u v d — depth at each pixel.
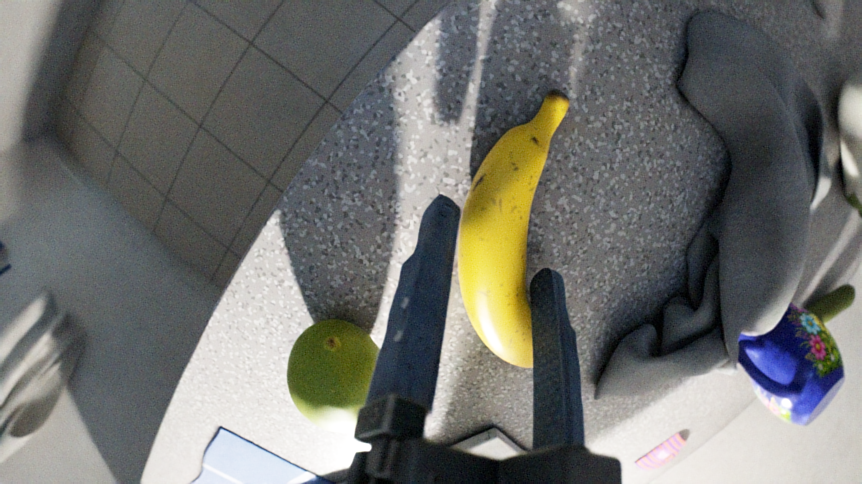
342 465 0.290
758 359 0.206
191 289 1.145
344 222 0.181
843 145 0.139
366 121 0.158
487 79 0.151
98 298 0.778
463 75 0.150
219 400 0.247
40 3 0.394
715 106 0.143
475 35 0.141
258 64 0.900
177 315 1.017
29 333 0.450
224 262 1.200
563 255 0.194
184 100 0.922
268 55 0.891
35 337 0.465
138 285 0.950
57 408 0.463
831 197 0.178
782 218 0.126
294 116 0.985
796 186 0.115
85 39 0.729
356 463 0.090
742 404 0.315
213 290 1.220
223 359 0.225
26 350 0.416
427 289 0.115
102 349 0.695
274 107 0.967
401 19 0.870
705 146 0.164
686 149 0.165
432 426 0.260
